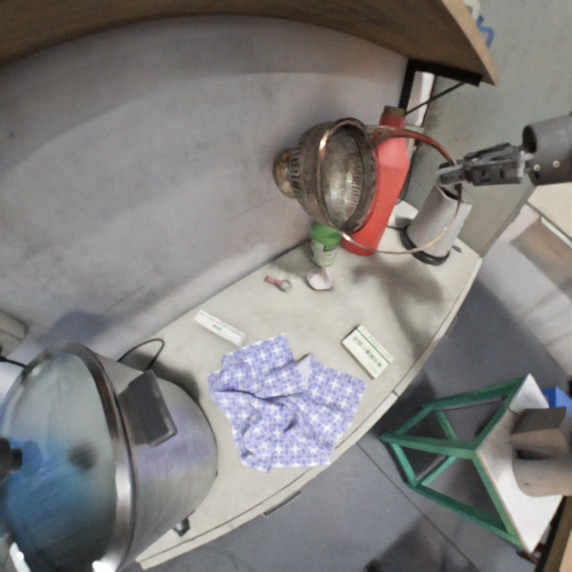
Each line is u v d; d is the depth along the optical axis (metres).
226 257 0.441
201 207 0.319
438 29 0.101
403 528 0.586
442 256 0.507
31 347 0.206
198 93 0.185
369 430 0.951
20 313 0.170
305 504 0.733
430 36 0.126
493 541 0.392
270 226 0.463
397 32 0.145
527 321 1.170
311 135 0.209
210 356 0.397
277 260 0.543
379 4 0.086
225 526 0.210
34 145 0.096
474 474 0.678
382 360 0.362
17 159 0.089
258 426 0.281
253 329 0.432
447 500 0.432
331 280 0.471
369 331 0.421
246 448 0.294
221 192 0.324
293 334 0.424
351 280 0.500
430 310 0.443
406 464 0.720
